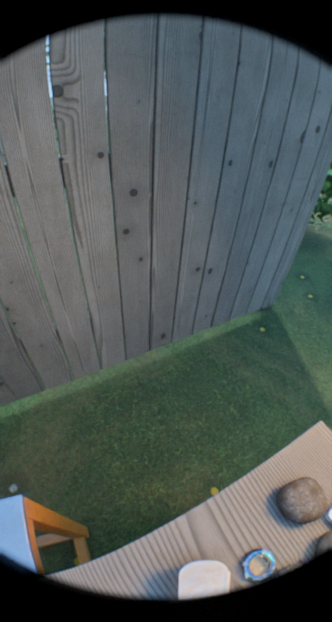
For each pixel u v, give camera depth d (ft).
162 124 2.445
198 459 3.630
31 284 2.887
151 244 3.363
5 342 3.202
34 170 2.190
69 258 2.915
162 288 3.951
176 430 3.950
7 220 2.344
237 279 4.746
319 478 1.177
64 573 0.848
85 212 2.669
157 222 3.165
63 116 2.022
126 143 2.414
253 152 3.157
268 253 4.693
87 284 3.256
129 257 3.298
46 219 2.522
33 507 1.470
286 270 5.399
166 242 3.427
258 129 2.966
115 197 2.719
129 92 2.125
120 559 0.921
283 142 3.249
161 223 3.202
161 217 3.147
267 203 3.854
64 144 2.171
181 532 1.012
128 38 1.811
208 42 2.073
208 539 0.991
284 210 4.144
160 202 3.010
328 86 2.930
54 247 2.748
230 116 2.710
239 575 0.871
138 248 3.276
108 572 0.876
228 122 2.767
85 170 2.403
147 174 2.719
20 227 2.446
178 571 0.893
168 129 2.505
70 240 2.786
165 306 4.258
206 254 3.969
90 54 1.789
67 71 1.808
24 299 2.962
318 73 2.754
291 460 1.251
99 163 2.422
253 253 4.478
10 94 1.730
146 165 2.650
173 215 3.210
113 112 2.180
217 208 3.467
